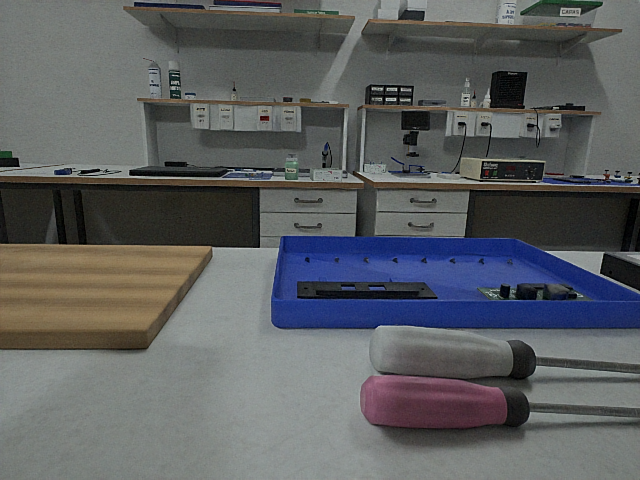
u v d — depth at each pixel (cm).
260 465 17.9
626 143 234.7
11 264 39.6
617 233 247.4
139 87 215.3
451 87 222.8
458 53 218.9
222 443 19.1
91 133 219.6
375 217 175.1
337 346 28.4
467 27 195.7
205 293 37.5
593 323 31.7
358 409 21.8
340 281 40.6
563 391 23.8
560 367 25.1
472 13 214.5
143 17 192.4
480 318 31.2
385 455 18.6
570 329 31.9
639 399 23.2
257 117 200.7
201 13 184.0
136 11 183.4
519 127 211.1
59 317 28.4
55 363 25.4
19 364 25.2
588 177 219.4
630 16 218.6
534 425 20.9
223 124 200.6
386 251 51.2
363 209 205.2
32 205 227.1
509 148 232.2
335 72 218.2
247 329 30.6
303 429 20.2
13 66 210.1
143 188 162.0
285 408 21.7
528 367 24.1
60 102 215.2
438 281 41.4
